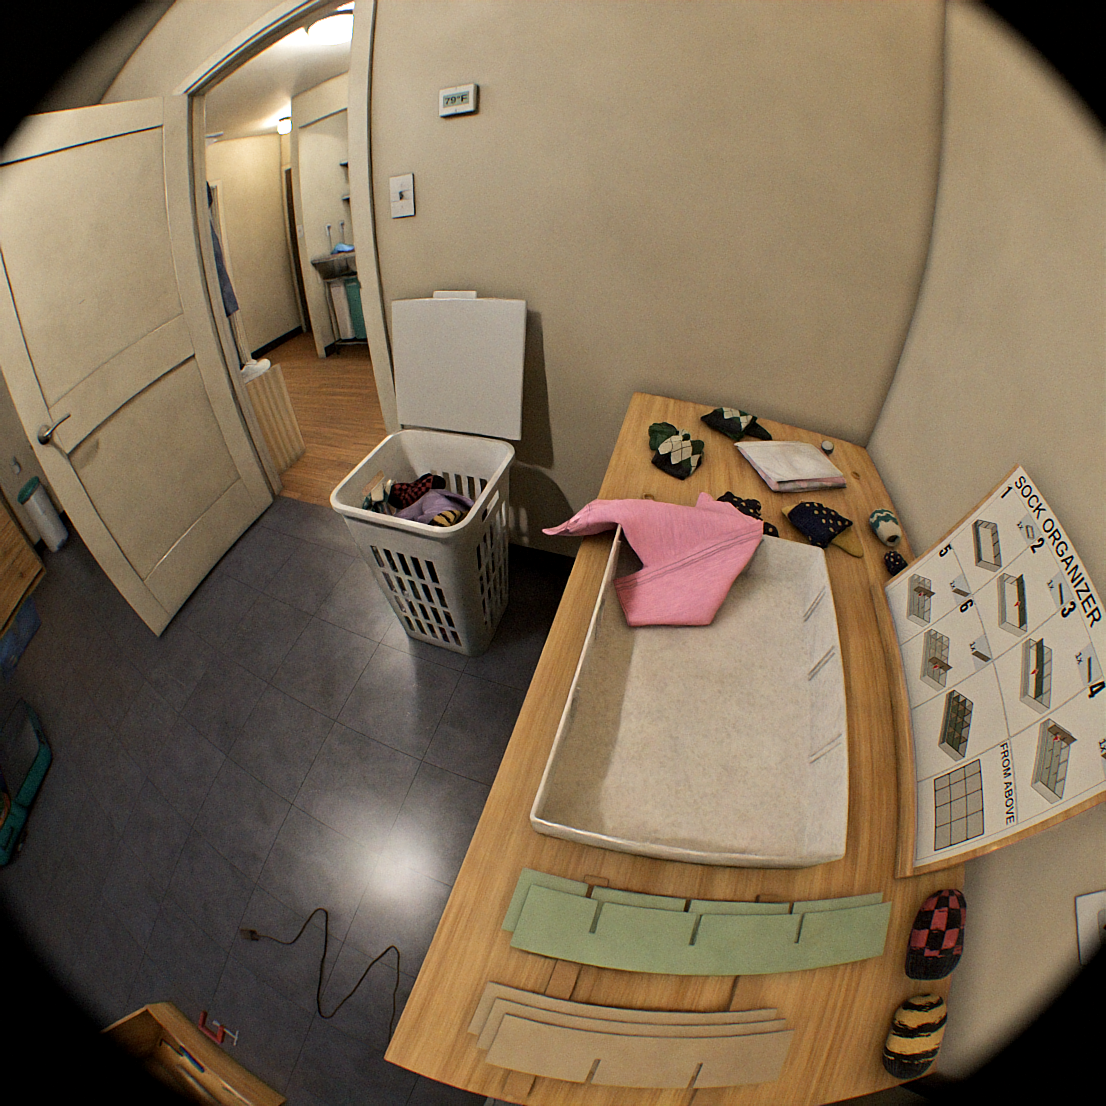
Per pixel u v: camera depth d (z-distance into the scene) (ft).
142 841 1.944
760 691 1.433
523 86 1.764
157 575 3.801
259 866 2.313
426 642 4.307
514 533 4.809
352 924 2.145
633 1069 0.428
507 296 3.012
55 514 4.596
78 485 2.399
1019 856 0.483
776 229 2.115
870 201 1.681
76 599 3.967
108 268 1.884
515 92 1.808
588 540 2.011
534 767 1.256
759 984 0.643
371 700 3.771
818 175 1.719
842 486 2.410
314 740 3.378
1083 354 0.571
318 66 3.688
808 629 1.607
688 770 1.231
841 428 2.918
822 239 2.034
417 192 2.497
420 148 2.213
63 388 1.897
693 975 0.714
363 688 3.856
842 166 1.592
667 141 1.902
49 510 4.351
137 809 2.190
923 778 1.007
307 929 1.988
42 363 1.498
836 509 2.248
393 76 1.702
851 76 1.013
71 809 1.652
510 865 1.012
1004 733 0.751
